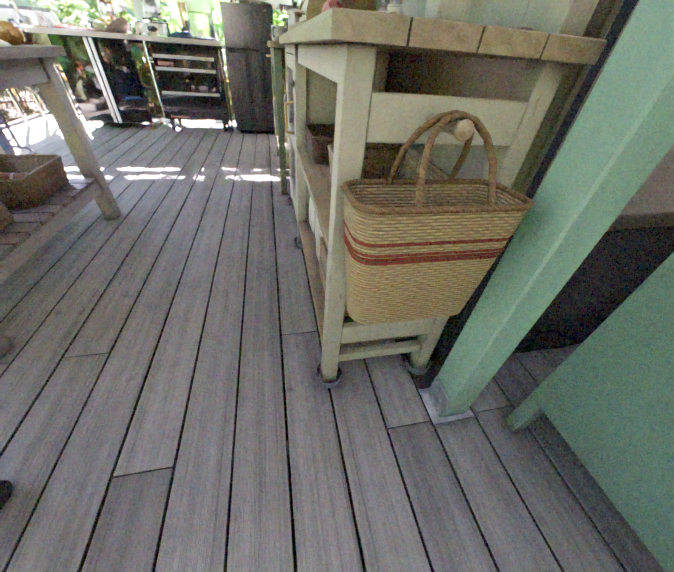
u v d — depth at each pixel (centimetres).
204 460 74.0
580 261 49.9
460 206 41.3
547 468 77.8
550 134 54.6
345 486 71.6
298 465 74.6
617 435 57.1
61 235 149.7
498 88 66.7
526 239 51.5
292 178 177.5
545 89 46.3
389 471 74.9
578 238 45.9
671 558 49.7
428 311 57.3
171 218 171.6
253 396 88.4
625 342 54.7
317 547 62.4
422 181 39.1
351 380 95.0
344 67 39.4
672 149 62.5
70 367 91.7
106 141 283.3
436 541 64.4
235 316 113.8
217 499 67.8
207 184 215.5
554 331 104.7
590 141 39.9
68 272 127.4
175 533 62.5
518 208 43.1
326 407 87.3
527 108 47.7
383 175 90.8
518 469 77.2
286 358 100.1
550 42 39.6
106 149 264.0
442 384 83.4
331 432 81.6
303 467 74.3
